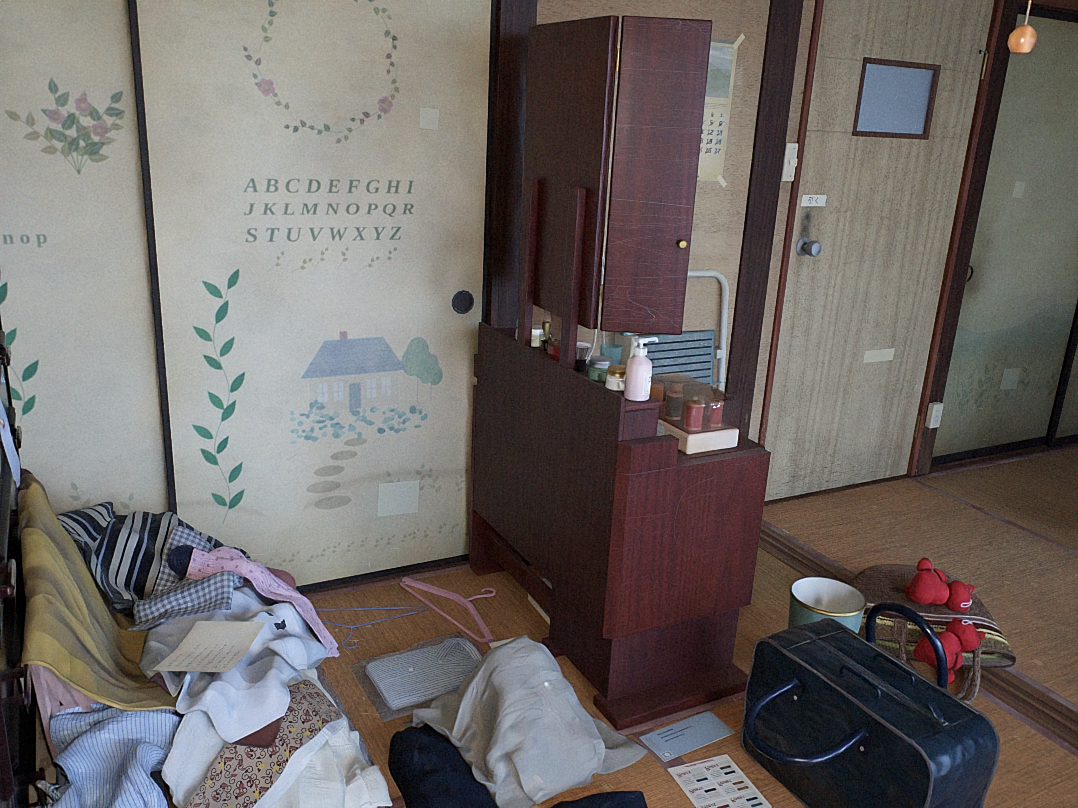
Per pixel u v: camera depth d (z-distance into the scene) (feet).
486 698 6.276
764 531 10.076
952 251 10.993
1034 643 8.125
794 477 10.934
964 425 12.420
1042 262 12.171
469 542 8.810
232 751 4.762
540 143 6.911
